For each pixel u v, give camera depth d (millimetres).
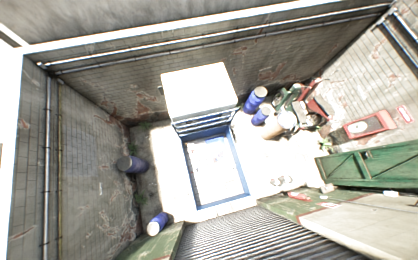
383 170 2235
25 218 1163
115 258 2025
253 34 1935
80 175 1800
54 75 1746
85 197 1792
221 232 2286
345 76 2808
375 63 2348
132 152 3301
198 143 2782
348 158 2710
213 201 2508
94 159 2118
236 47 2072
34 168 1315
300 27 2002
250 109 3517
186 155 2714
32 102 1443
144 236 2683
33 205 1238
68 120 1827
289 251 1406
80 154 1882
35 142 1378
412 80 2022
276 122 2836
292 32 2068
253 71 2713
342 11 1927
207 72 1925
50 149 1505
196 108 1754
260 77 2966
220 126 2428
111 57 1740
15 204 1123
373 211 1488
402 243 994
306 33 2152
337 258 1181
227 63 2336
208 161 2660
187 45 1843
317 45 2469
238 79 2837
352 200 1879
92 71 1856
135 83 2246
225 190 2561
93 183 1981
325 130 3499
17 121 1275
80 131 1982
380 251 985
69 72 1789
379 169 2282
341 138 3173
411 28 1924
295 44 2313
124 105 2711
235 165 2679
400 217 1278
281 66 2785
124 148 3120
